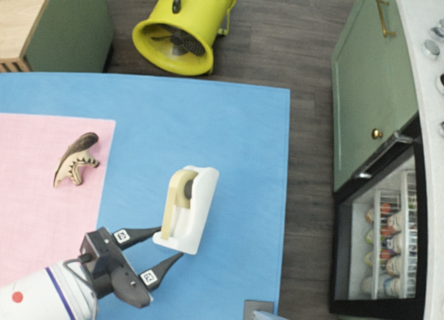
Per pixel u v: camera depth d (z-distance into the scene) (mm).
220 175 818
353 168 1284
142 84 891
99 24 1545
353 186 1264
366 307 979
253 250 766
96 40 1546
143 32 1568
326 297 1454
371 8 1145
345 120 1457
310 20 1921
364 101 1237
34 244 756
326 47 1861
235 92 886
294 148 1669
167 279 743
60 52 1216
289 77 1791
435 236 642
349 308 1119
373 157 954
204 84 892
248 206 796
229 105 874
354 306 1078
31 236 762
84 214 782
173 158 829
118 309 719
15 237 759
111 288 530
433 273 620
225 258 760
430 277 629
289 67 1811
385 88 1027
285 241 1532
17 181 804
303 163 1646
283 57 1831
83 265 529
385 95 1026
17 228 766
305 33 1888
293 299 1452
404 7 838
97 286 514
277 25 1901
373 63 1155
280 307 1441
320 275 1485
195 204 613
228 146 840
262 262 758
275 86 1773
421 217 747
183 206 618
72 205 788
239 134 850
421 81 758
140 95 881
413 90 834
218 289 738
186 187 615
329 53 1848
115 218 783
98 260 459
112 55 1825
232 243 770
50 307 451
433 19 832
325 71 1809
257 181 815
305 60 1828
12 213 778
